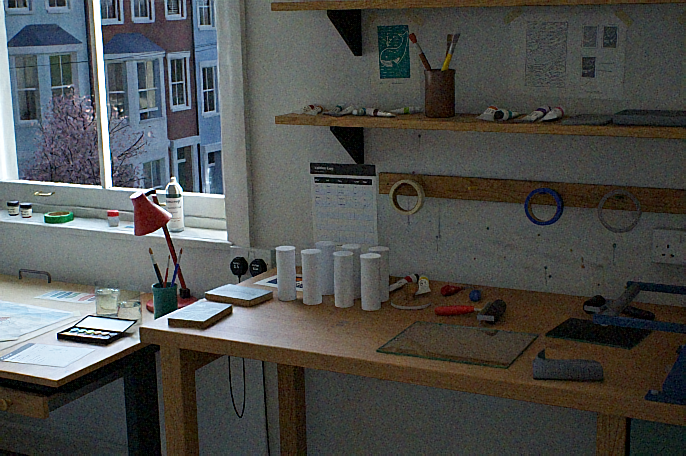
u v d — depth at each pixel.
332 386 3.256
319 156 3.125
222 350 2.532
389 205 3.050
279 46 3.117
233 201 3.273
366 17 2.972
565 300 2.772
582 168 2.773
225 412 3.465
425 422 3.131
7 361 2.842
